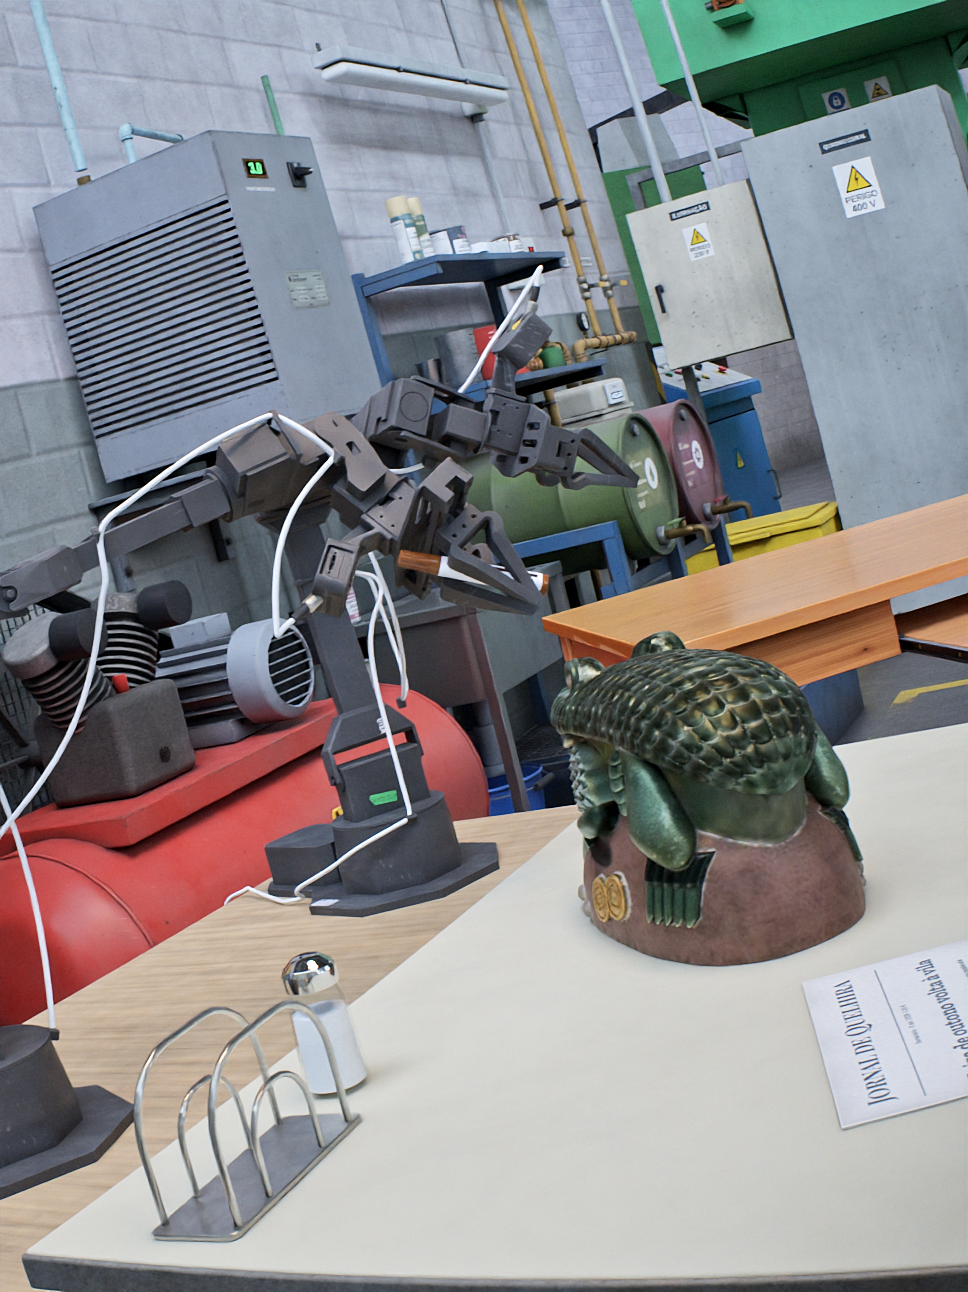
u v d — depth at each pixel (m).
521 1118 0.866
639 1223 0.701
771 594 2.391
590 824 1.117
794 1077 0.800
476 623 3.882
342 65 4.515
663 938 1.042
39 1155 1.206
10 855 2.746
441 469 1.261
